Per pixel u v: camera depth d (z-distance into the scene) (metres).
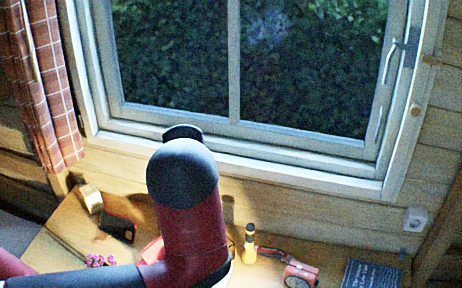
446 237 0.916
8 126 1.375
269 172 1.020
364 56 0.759
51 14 0.864
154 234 1.218
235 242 1.191
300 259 1.126
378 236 1.098
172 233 0.456
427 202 0.964
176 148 0.458
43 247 1.147
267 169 1.019
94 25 1.002
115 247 1.168
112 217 1.207
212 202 0.465
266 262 1.123
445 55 0.715
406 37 0.738
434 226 0.967
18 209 1.801
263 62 0.846
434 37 0.665
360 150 0.982
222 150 1.038
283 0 0.744
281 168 1.029
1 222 1.476
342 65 0.789
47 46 0.904
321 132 0.907
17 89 0.922
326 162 1.001
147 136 1.148
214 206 0.468
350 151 0.912
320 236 1.173
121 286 0.414
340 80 0.811
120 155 1.234
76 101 1.153
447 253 0.981
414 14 0.694
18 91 0.927
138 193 1.324
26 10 0.820
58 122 1.039
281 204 1.139
